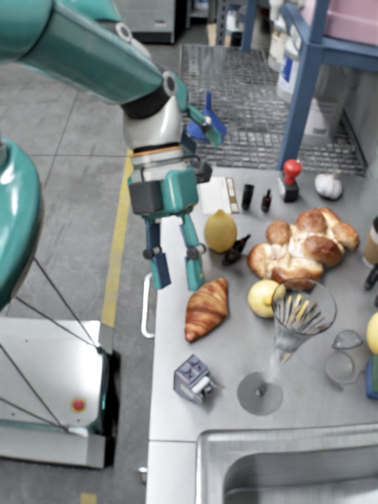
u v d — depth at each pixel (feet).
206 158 3.923
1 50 1.045
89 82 1.345
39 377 4.319
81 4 1.738
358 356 2.230
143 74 1.470
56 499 4.152
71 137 7.974
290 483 2.411
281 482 2.376
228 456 1.887
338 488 2.439
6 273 2.256
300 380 2.143
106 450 4.557
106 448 4.571
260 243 2.534
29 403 4.132
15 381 4.270
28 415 4.051
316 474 2.262
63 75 1.272
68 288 5.893
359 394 2.091
